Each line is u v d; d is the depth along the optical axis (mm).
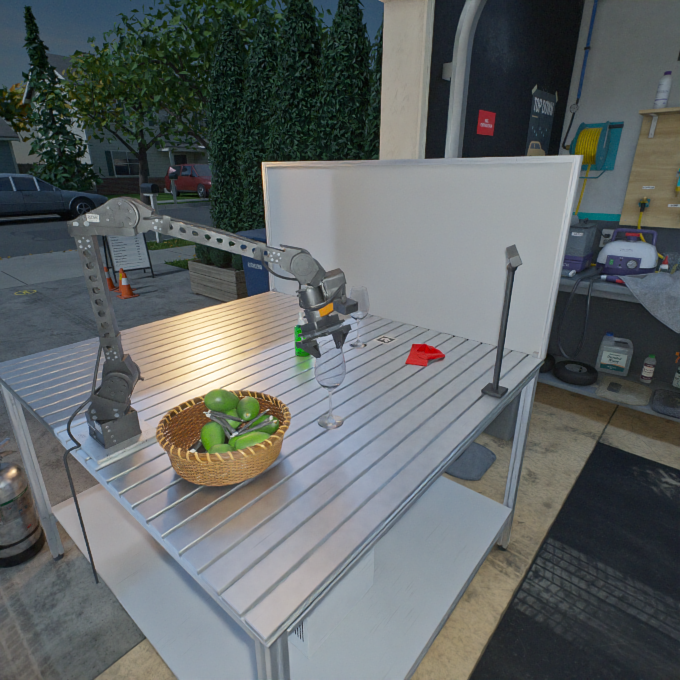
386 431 1140
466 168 1548
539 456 2444
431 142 1771
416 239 1755
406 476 955
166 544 801
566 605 1612
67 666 1428
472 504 1776
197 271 5452
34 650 1477
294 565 745
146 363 1521
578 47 2741
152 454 1033
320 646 1253
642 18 2514
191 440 1067
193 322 1926
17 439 1594
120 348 1024
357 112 5639
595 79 2727
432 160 1601
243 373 1441
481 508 1756
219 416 1059
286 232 2234
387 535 1627
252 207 7229
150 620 1328
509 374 1428
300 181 2076
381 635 1282
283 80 6165
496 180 1493
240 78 7143
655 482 2238
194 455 860
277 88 6308
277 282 2388
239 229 7775
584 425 2738
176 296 5558
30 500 1797
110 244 6157
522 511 2053
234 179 7462
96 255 932
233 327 1863
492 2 1871
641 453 2471
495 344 1657
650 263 2482
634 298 2428
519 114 2344
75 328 4444
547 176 1389
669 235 2690
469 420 1167
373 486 926
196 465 879
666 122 2549
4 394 1526
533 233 1462
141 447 1060
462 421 1163
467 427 1136
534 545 1869
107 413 1031
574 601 1627
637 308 2902
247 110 6831
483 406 1236
